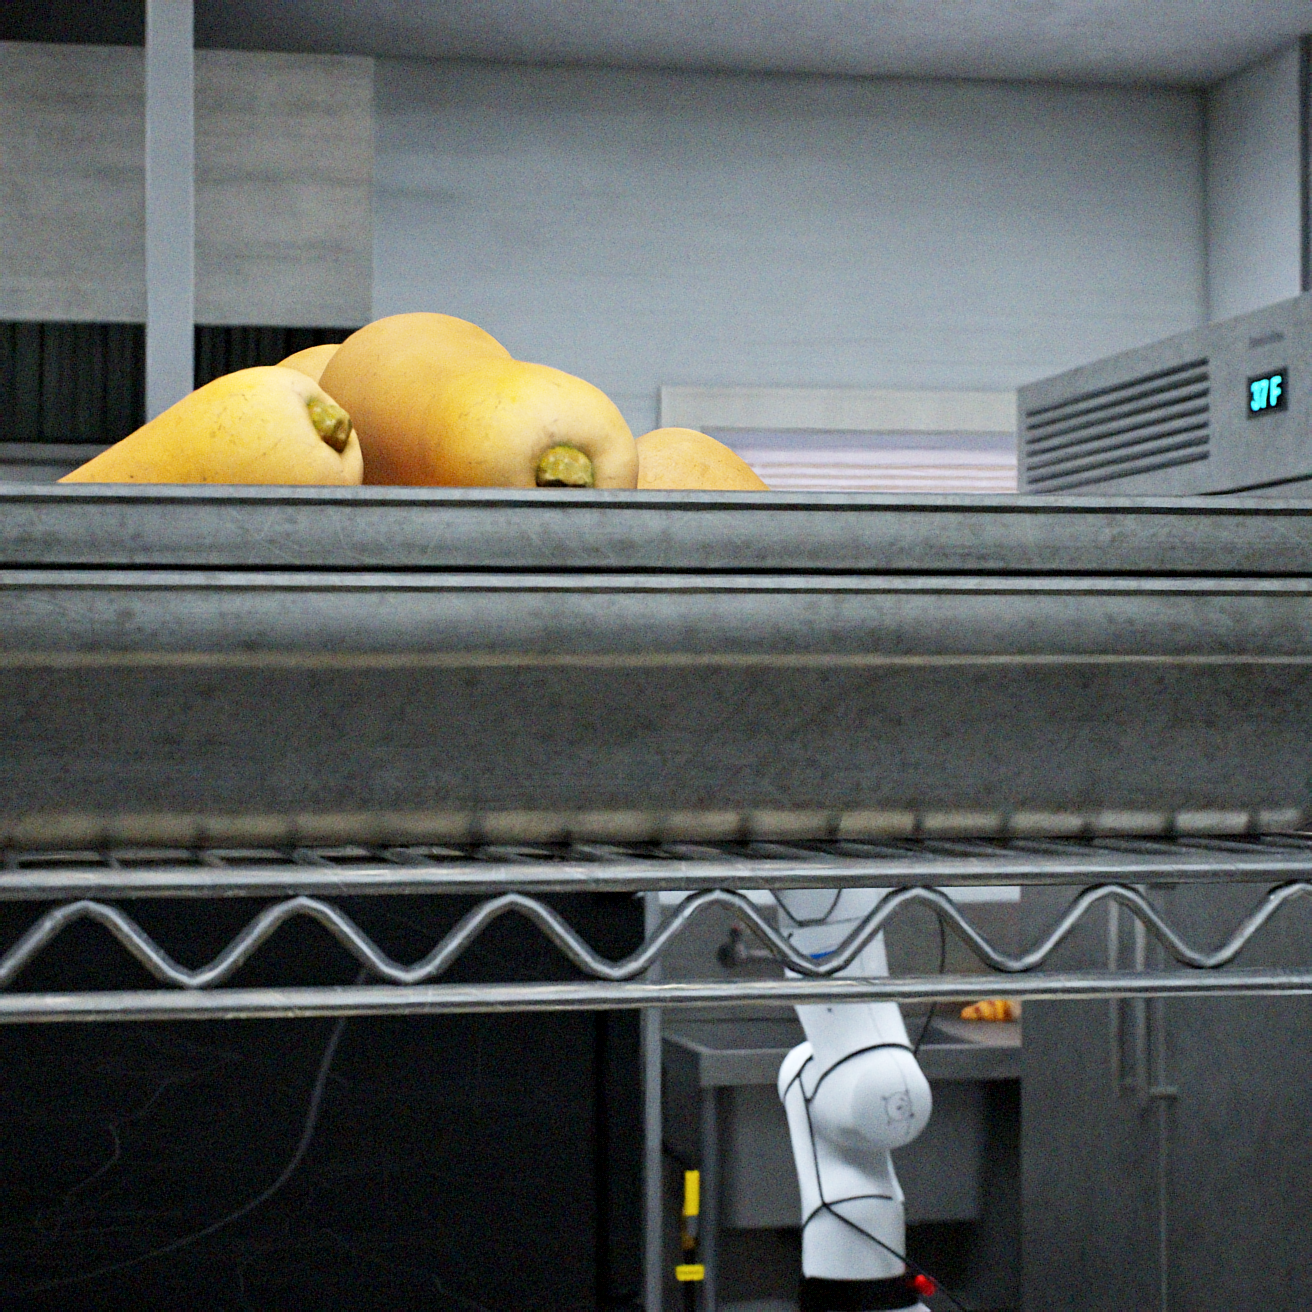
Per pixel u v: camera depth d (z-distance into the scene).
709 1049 6.117
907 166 6.388
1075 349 6.453
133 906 2.426
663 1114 6.245
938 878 0.684
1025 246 6.436
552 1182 2.488
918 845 0.781
